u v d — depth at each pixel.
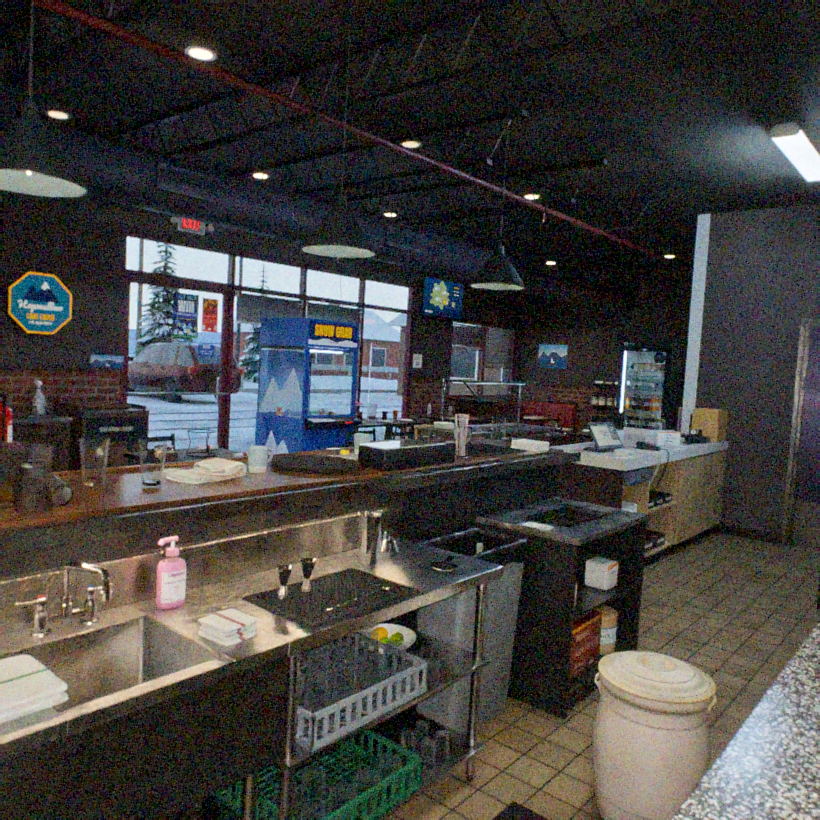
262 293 7.836
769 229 6.509
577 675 3.200
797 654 1.516
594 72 3.775
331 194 6.924
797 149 4.616
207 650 1.663
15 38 3.750
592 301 9.440
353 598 2.037
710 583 5.123
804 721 1.217
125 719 1.401
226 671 1.585
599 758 2.316
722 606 4.619
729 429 6.758
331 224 2.751
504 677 3.019
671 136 4.713
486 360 11.451
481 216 7.436
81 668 1.718
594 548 3.739
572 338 11.512
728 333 6.754
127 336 6.689
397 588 2.156
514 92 4.110
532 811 2.361
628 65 3.667
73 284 6.211
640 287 10.759
